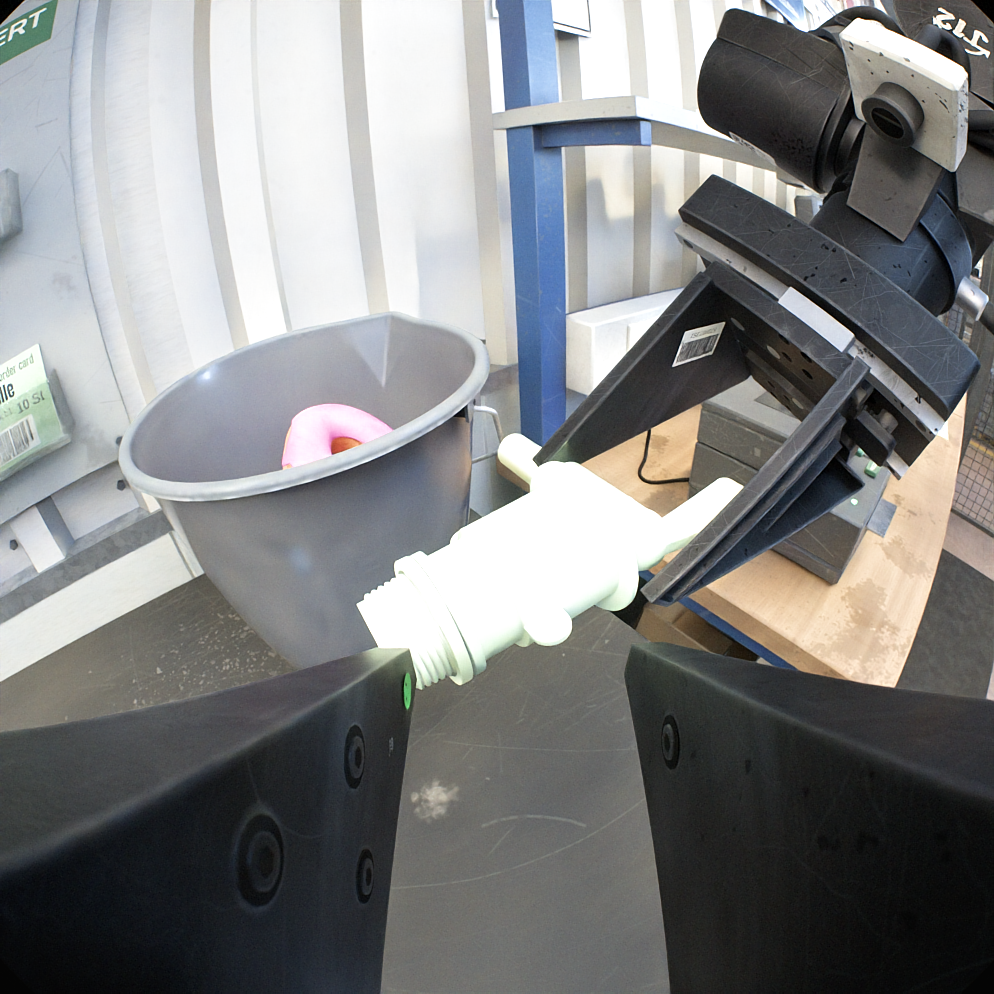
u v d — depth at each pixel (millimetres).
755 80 120
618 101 390
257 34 347
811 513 141
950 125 56
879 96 64
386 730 70
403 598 107
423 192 602
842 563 504
